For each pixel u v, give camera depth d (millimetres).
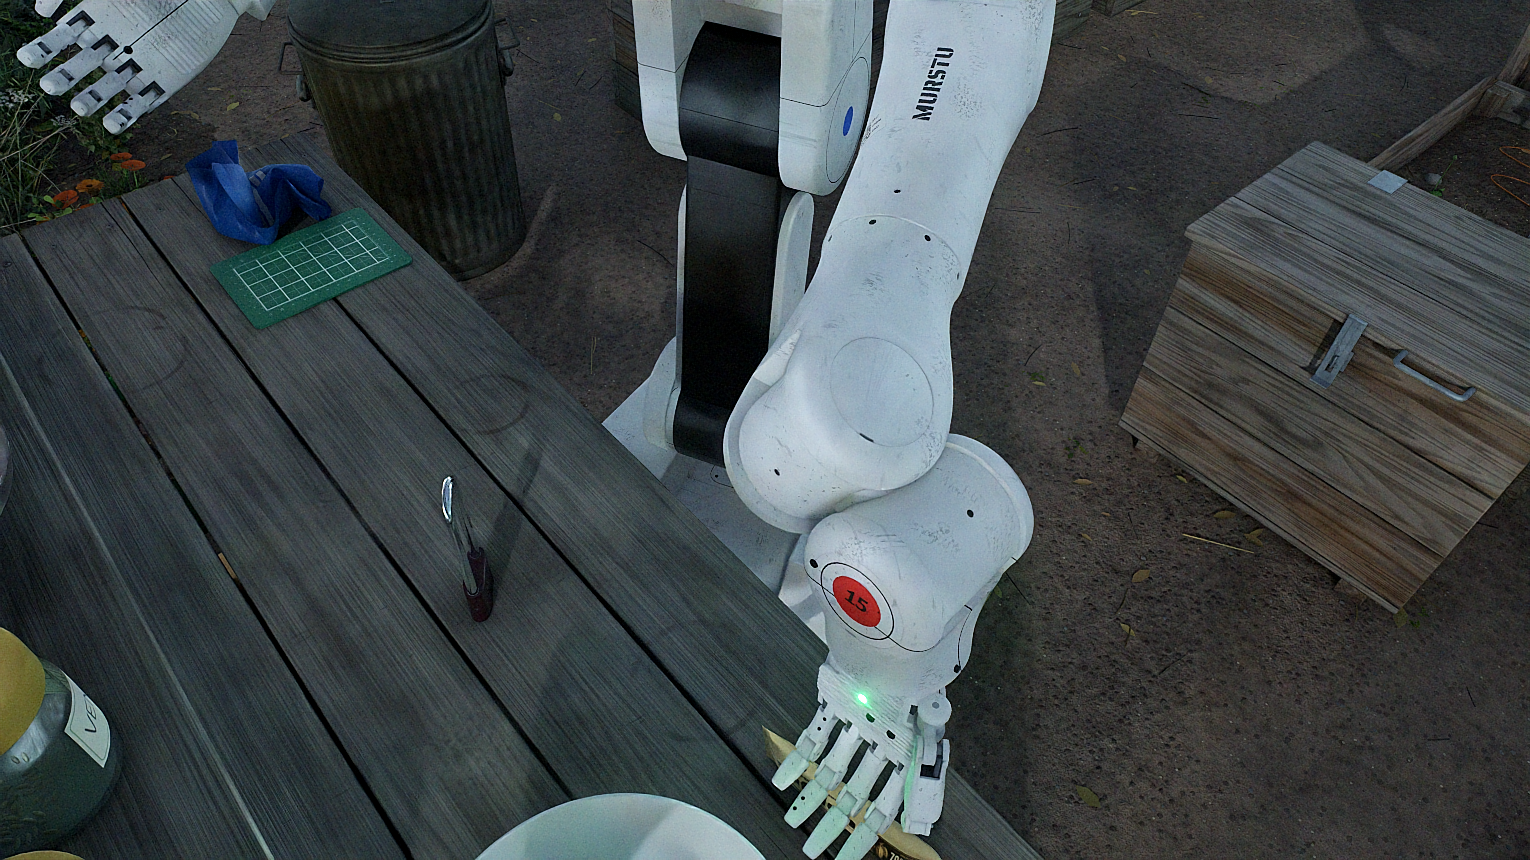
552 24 3207
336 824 732
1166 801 1579
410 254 1166
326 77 1997
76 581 535
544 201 2583
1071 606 1813
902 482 464
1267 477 1847
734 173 1065
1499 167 2372
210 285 1121
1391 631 1794
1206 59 3158
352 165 2159
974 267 2447
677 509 930
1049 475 2014
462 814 739
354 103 2024
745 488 515
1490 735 1666
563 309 2309
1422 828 1560
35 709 409
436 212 2217
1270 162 2780
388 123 2049
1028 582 1844
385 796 747
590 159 2712
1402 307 1576
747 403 534
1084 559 1881
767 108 993
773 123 996
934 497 479
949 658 530
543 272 2395
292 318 1089
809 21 900
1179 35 3260
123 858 442
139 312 1090
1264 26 3312
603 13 3265
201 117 2803
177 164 2641
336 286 1121
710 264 1146
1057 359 2239
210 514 914
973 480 490
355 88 1992
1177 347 1860
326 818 735
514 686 808
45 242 1165
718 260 1139
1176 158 2782
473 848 724
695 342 1223
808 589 1403
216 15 774
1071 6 3135
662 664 826
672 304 2329
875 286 496
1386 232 1705
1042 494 1982
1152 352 1910
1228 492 1934
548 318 2288
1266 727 1666
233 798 461
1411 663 1752
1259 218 1723
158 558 881
